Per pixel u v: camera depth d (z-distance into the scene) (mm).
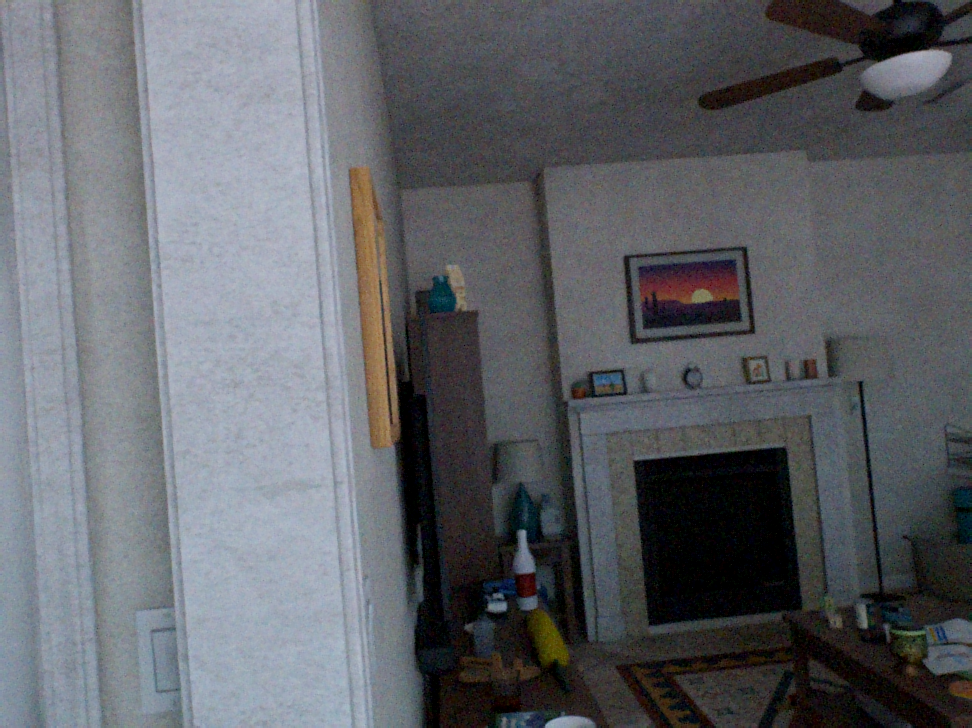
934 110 4248
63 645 859
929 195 5133
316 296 744
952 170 5150
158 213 738
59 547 863
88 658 863
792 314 4746
